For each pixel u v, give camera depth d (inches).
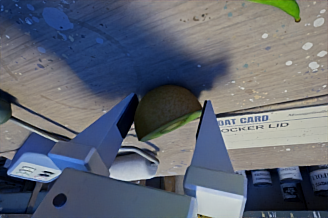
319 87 6.36
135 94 6.62
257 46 5.25
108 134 5.53
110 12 4.72
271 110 7.43
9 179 100.00
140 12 4.67
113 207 3.74
